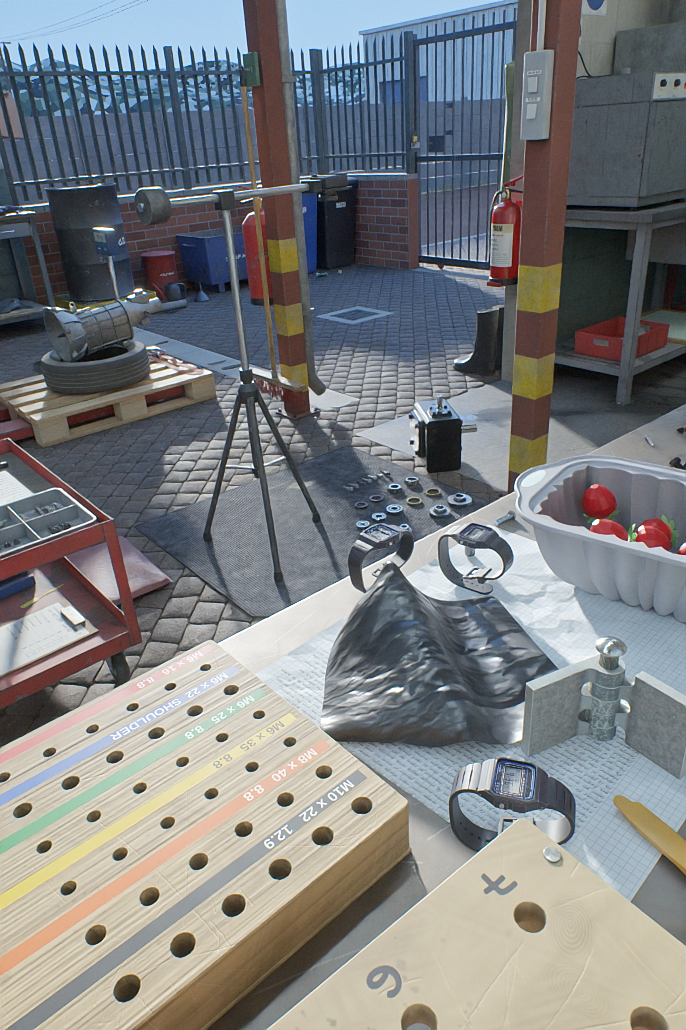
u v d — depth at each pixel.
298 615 0.658
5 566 1.604
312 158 7.800
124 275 6.193
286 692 0.567
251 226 3.418
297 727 0.475
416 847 0.438
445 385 4.062
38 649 1.892
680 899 0.400
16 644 1.917
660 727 0.469
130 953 0.348
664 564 0.578
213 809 0.421
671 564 0.557
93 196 5.799
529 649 0.591
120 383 3.842
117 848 0.401
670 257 3.920
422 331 5.176
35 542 1.655
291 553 2.511
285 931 0.373
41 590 2.157
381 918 0.400
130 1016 0.323
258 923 0.358
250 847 0.397
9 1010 0.329
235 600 2.276
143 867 0.389
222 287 6.945
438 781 0.481
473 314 5.546
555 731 0.496
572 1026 0.233
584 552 0.625
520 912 0.273
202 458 3.332
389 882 0.419
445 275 7.075
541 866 0.283
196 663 0.540
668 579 0.582
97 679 1.984
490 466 3.064
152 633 2.160
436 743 0.497
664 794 0.461
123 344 4.033
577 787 0.470
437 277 7.007
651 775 0.475
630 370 3.544
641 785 0.469
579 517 0.726
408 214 7.234
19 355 5.260
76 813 0.424
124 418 3.797
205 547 2.586
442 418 2.946
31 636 1.945
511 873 0.282
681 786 0.466
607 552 0.608
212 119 7.008
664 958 0.250
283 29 3.045
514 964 0.251
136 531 2.736
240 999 0.366
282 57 3.088
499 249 3.598
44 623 1.995
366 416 3.695
